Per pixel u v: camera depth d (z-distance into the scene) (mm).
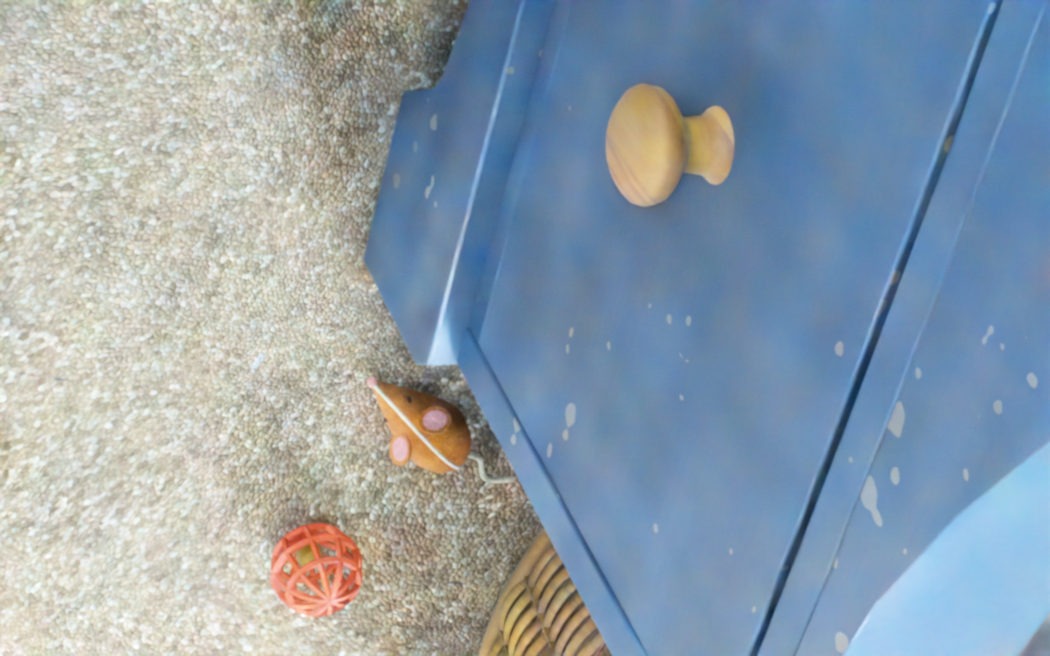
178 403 1083
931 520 706
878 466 731
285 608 1181
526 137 948
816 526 765
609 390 889
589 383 903
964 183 688
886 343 727
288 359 1090
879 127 725
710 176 811
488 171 959
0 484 1075
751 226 794
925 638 64
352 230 1059
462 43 967
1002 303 672
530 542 1211
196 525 1130
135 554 1128
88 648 1153
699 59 822
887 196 722
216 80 990
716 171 808
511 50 928
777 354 782
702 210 823
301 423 1115
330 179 1039
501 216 971
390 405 1110
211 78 988
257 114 1006
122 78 974
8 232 998
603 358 892
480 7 951
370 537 1172
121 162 997
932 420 704
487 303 985
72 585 1126
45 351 1041
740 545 806
